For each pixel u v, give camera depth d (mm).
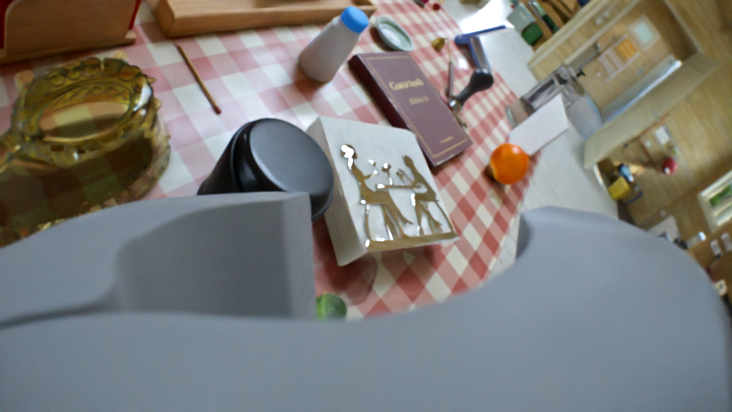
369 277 425
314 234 417
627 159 4326
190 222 61
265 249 79
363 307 397
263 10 538
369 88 636
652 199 4208
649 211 4263
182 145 381
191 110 412
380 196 443
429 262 495
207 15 464
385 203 441
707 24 3264
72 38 339
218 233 67
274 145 320
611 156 4452
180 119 397
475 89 752
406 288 447
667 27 5927
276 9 557
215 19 481
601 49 6842
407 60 744
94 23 346
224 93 455
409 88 683
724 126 3397
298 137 349
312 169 331
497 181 738
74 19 322
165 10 433
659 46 6141
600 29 4142
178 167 365
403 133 549
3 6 257
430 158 595
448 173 645
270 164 302
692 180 3805
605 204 3823
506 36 5027
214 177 314
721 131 3436
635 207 4378
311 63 560
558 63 4585
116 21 366
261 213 78
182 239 58
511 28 1006
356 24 518
